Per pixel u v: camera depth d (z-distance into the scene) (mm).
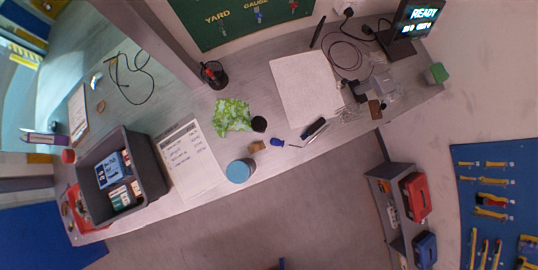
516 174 344
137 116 645
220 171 643
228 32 527
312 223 1590
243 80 672
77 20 1662
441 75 639
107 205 558
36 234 489
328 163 1636
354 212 1611
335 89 679
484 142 540
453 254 850
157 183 571
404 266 1378
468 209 698
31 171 389
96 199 508
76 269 803
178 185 633
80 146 618
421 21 511
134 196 609
